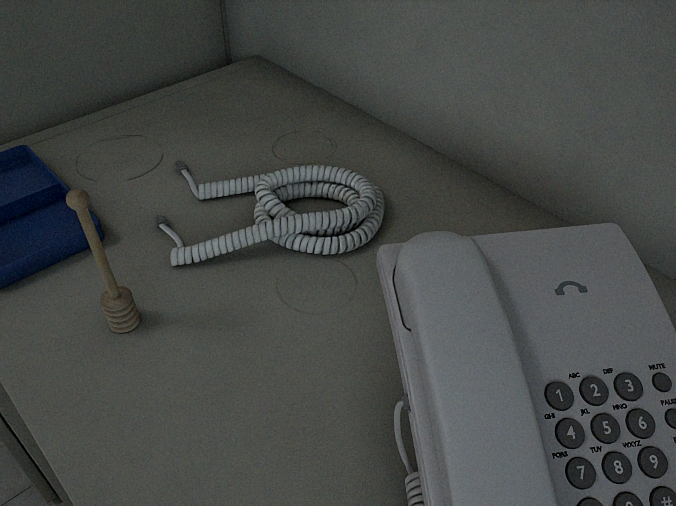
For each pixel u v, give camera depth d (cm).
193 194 50.4
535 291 32.4
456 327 28.3
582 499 27.8
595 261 33.8
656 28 36.5
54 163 53.5
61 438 33.5
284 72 67.3
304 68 65.3
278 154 55.0
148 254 44.8
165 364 37.4
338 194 49.1
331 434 33.9
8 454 112.9
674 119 38.2
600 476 28.1
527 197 50.2
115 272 43.3
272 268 43.8
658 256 43.6
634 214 43.5
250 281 42.8
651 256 44.0
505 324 28.7
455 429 26.2
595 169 44.2
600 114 41.9
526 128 47.1
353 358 37.9
